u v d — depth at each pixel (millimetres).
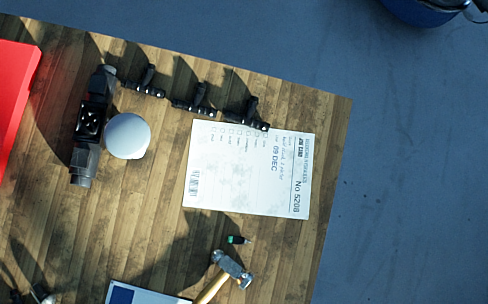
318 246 737
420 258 1607
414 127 1707
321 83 1715
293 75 1713
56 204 721
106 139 620
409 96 1732
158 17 1723
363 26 1779
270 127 772
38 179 727
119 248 715
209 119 767
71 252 707
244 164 755
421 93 1739
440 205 1653
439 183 1670
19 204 716
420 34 1793
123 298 697
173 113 765
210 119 767
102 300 696
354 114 1699
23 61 727
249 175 752
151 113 762
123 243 717
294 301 717
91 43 780
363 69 1740
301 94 788
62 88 760
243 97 779
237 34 1731
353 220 1618
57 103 754
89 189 730
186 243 724
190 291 709
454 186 1672
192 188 741
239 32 1733
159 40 1704
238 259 724
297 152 766
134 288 702
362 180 1650
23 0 1703
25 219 712
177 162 749
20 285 690
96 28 1698
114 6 1721
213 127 764
